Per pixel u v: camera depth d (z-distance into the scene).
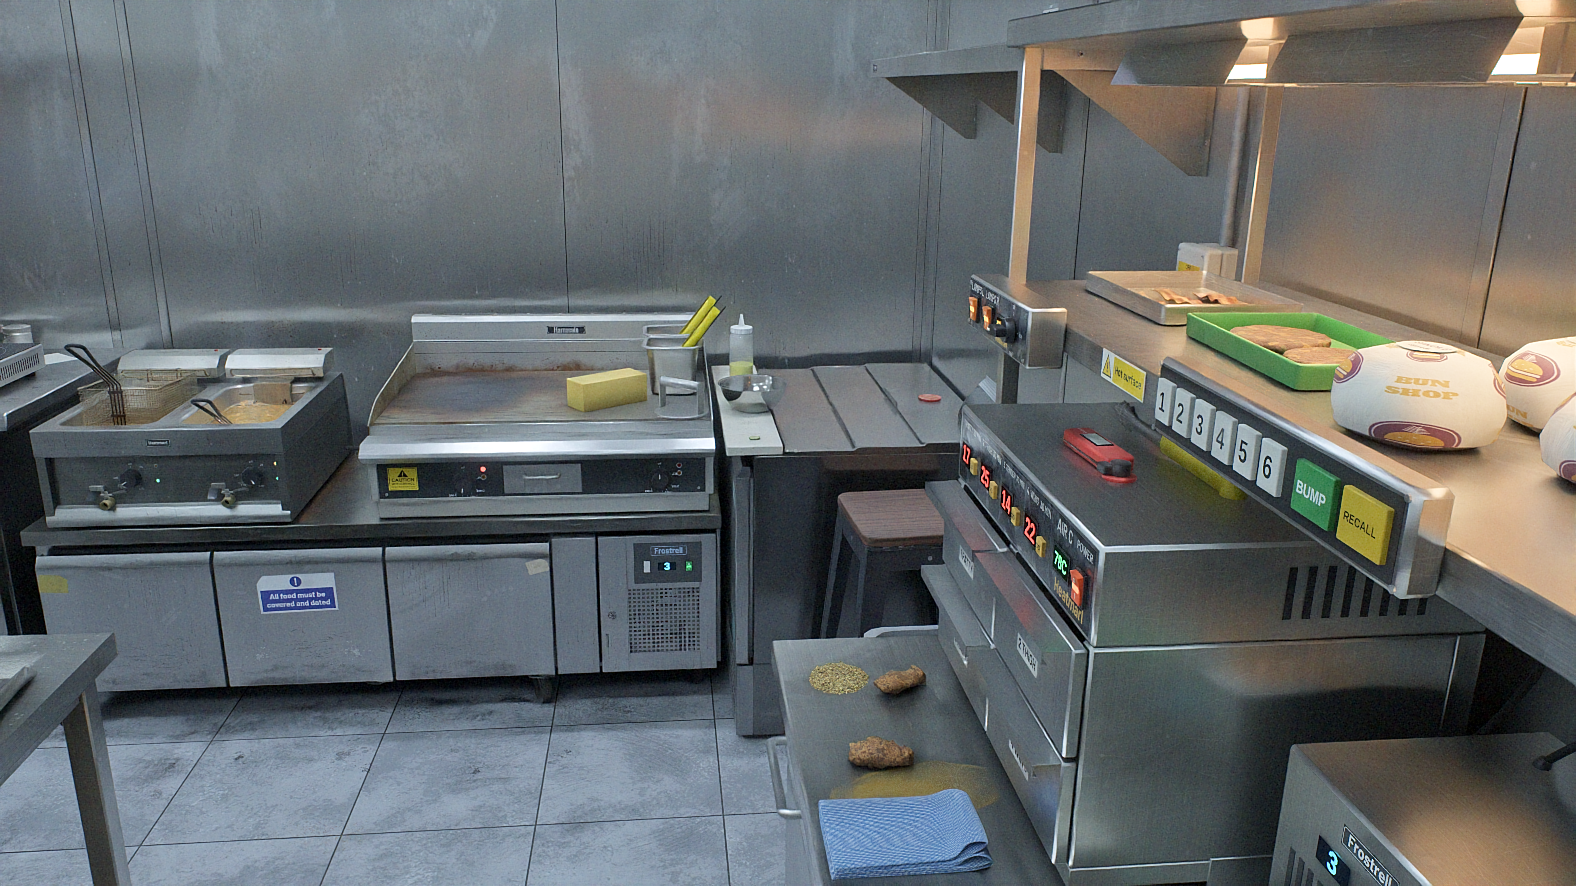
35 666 1.656
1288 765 1.108
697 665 3.260
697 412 3.182
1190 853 1.194
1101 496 1.221
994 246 3.075
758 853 2.691
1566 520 0.727
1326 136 1.540
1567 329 1.136
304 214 3.576
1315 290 1.572
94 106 3.425
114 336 3.618
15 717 1.523
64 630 3.034
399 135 3.539
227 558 3.032
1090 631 1.113
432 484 3.041
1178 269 1.835
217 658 3.101
